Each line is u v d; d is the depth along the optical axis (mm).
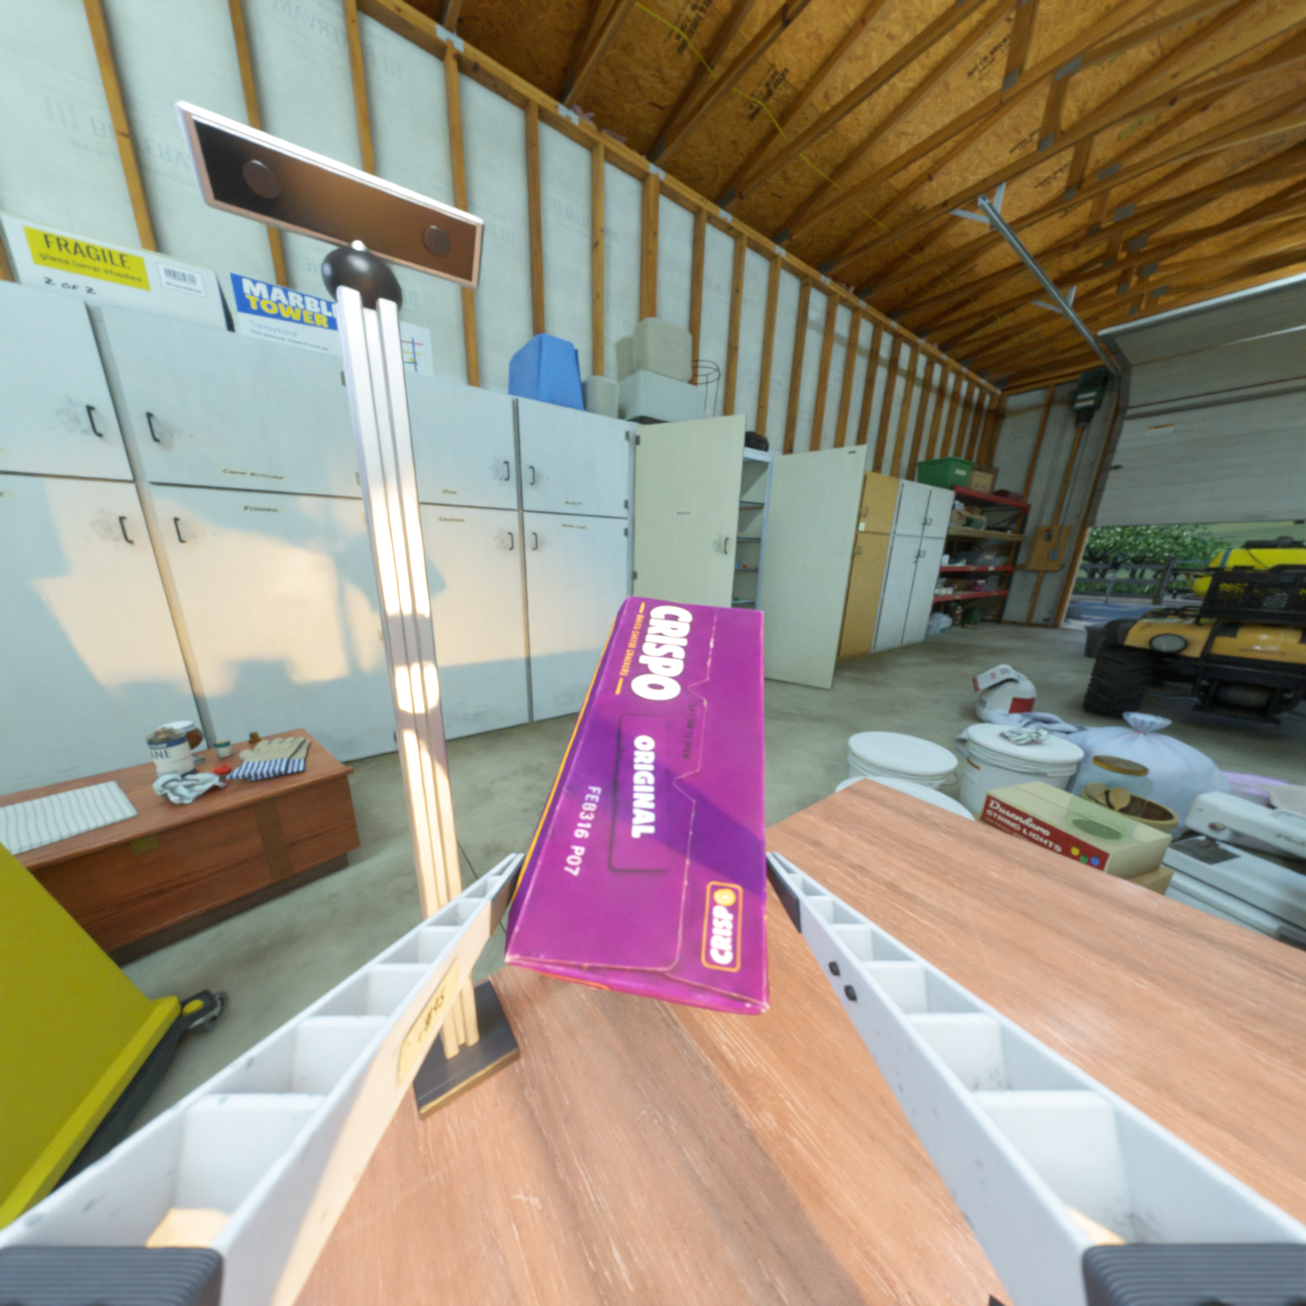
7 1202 543
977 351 5439
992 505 6315
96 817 964
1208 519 5052
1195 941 387
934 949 376
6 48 1503
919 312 4619
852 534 2812
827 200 3264
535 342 2094
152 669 1516
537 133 2364
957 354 5480
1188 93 2592
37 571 1324
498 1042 291
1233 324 4172
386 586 199
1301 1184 236
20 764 1395
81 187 1651
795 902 104
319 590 1733
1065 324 5152
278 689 1733
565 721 2473
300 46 1876
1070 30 2458
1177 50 2600
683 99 2514
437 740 229
